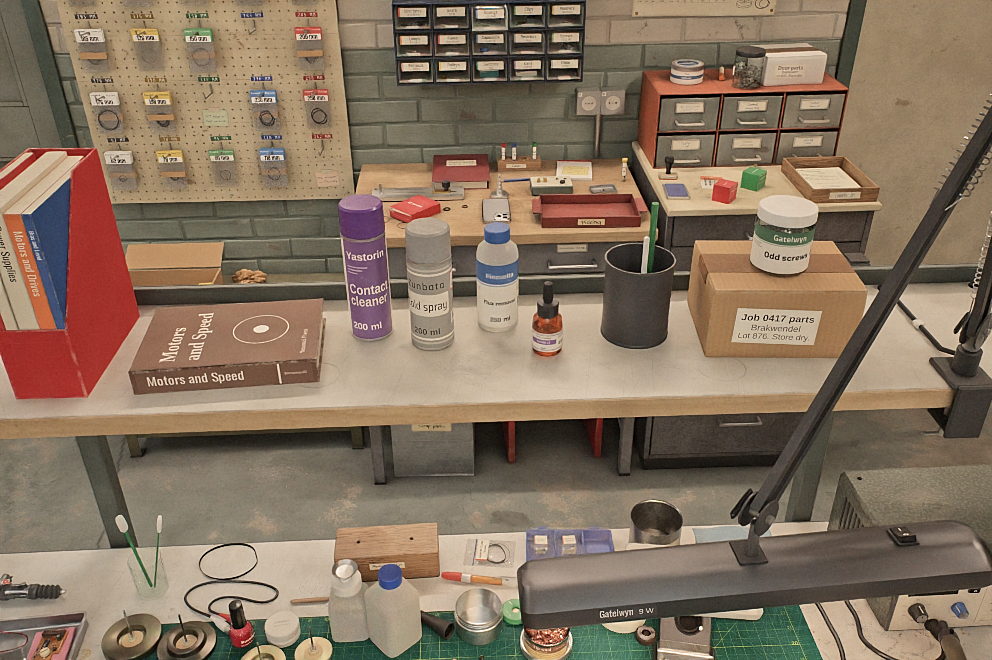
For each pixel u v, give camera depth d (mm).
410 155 2756
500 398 953
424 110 2684
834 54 2655
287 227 2864
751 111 2448
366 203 986
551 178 2533
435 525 1310
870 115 2846
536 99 2683
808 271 1008
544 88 2666
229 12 2489
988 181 2985
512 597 1255
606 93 2636
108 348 1017
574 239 2298
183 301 1134
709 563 732
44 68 2561
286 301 1080
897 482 1269
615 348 1039
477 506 2648
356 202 989
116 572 1304
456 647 1179
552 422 3002
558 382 979
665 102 2424
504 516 2610
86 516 2629
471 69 2452
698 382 977
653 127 2493
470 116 2701
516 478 2756
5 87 2693
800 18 2595
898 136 2887
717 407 962
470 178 2549
